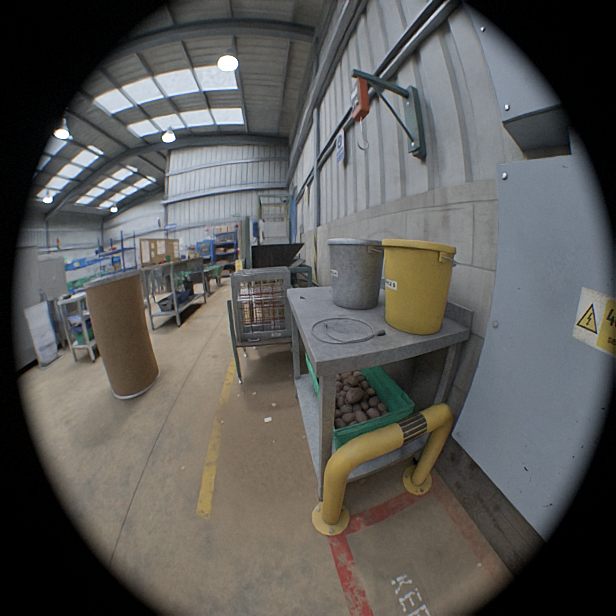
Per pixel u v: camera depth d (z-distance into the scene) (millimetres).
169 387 1283
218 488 657
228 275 7347
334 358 446
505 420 288
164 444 793
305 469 823
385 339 529
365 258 718
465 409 433
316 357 451
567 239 137
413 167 855
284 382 1514
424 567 313
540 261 209
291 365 1749
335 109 1788
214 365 1679
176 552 318
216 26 1321
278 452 914
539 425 190
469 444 393
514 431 254
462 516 438
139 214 10027
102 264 2781
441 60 393
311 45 2306
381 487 697
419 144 690
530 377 236
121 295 957
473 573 207
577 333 129
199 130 5462
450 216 635
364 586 306
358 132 1372
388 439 462
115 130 3139
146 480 546
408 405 766
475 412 393
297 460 873
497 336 341
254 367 1697
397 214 1007
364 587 303
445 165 638
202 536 424
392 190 1094
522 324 267
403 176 978
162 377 1384
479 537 318
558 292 172
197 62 2231
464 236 583
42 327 872
